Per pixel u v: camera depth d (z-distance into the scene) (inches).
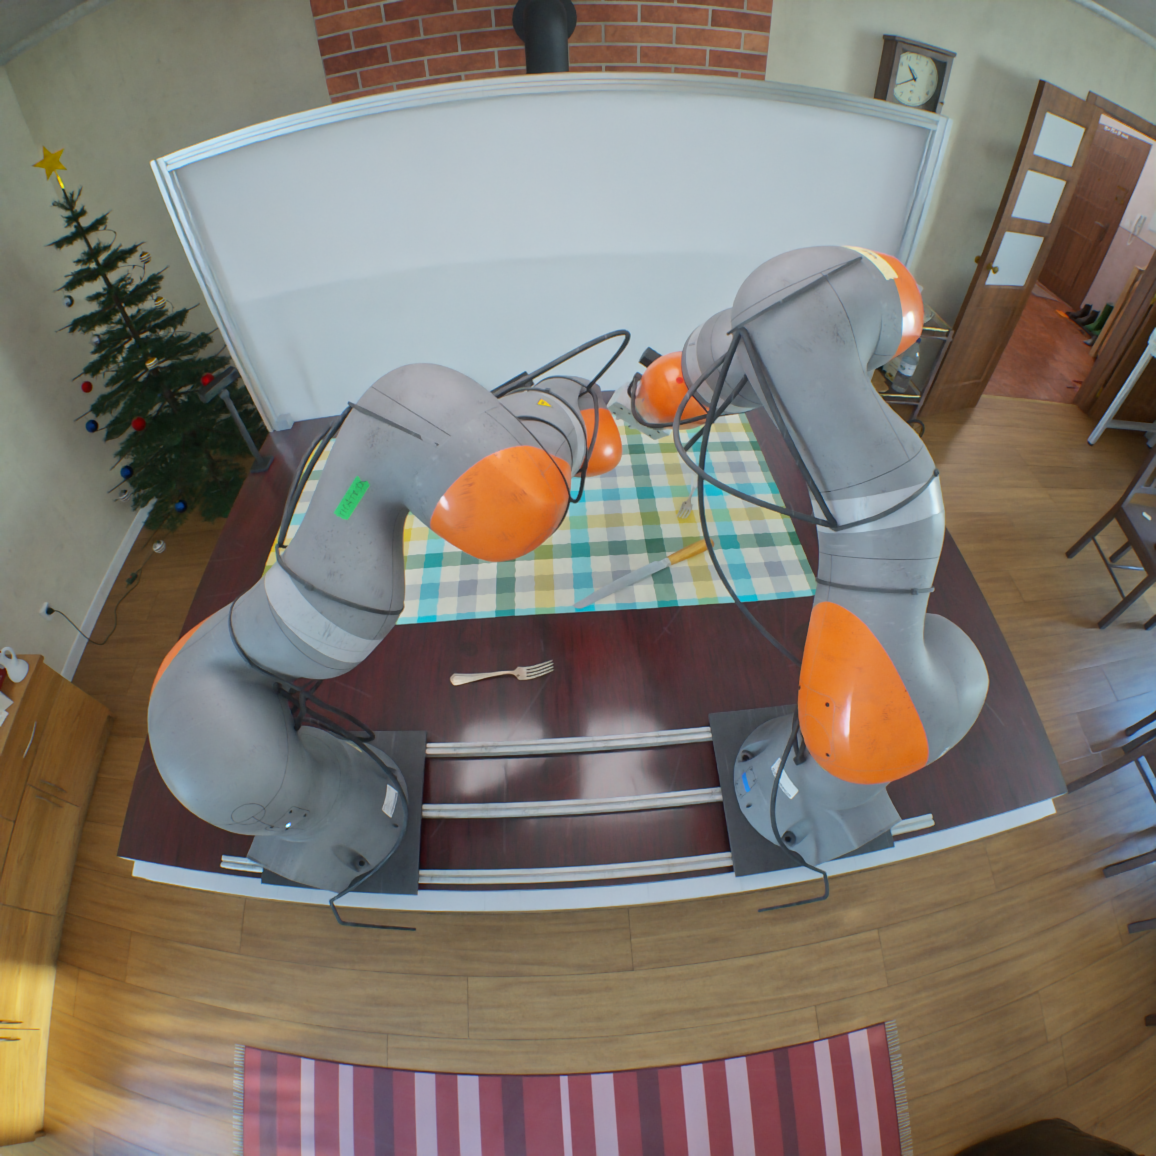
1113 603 80.64
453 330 53.22
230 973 51.21
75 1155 31.04
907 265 46.08
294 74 59.02
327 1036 47.88
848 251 16.46
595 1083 45.62
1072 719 67.76
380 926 33.76
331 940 55.10
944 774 33.26
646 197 42.97
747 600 42.93
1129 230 130.45
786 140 38.10
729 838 31.12
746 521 48.09
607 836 32.42
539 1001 51.67
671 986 52.30
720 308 52.68
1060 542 90.34
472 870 30.50
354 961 53.74
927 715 18.06
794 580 44.00
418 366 17.97
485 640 41.38
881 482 17.51
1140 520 70.29
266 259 43.75
